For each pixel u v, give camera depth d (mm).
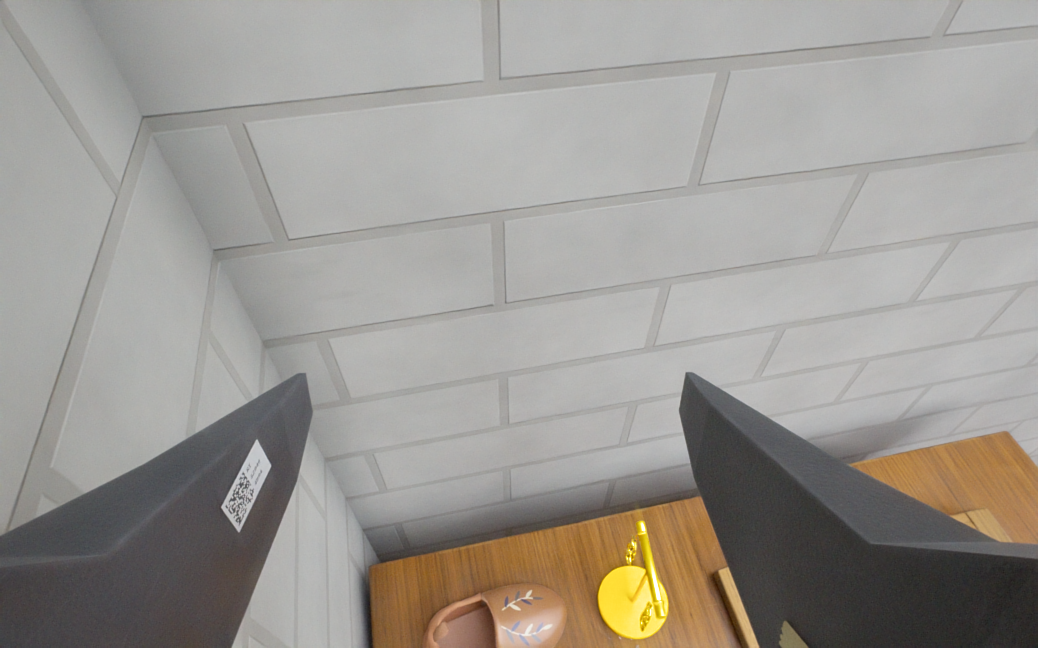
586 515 701
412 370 419
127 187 225
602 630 513
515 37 257
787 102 313
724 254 396
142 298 222
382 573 541
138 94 241
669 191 343
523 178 314
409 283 355
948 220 420
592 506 683
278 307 347
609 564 548
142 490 81
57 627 63
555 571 544
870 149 351
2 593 57
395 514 589
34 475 151
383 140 280
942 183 388
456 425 487
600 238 360
